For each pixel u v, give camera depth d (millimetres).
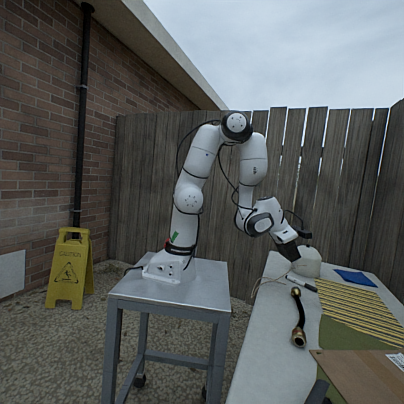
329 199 1602
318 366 500
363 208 1517
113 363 705
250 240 1854
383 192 1371
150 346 1368
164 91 3209
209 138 775
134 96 2645
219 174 1948
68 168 1981
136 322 1569
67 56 1844
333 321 652
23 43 1548
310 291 855
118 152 2429
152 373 1188
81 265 1659
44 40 1668
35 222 1778
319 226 1635
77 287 1643
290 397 421
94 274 2191
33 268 1810
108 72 2250
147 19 2058
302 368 491
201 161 775
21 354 1220
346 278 995
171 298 691
